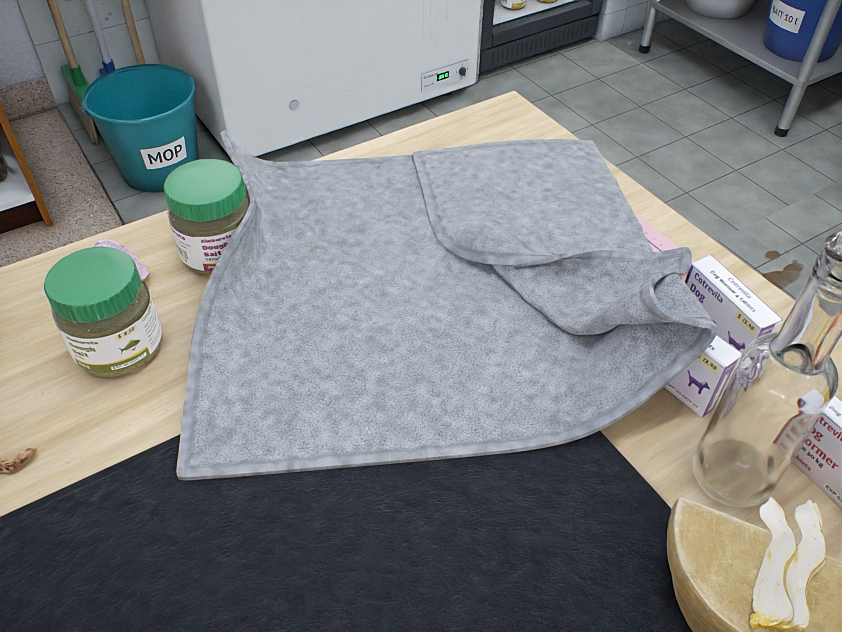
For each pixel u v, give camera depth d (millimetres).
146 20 2450
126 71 2137
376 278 697
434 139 855
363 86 2252
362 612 489
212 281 646
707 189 2191
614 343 596
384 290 686
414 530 528
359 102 2280
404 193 777
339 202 771
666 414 602
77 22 2343
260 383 610
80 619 485
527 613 490
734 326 607
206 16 1872
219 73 1982
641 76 2613
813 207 2139
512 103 906
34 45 2319
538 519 535
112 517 533
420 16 2206
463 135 861
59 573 506
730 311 606
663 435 589
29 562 511
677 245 737
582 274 685
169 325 662
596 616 489
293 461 560
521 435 577
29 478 559
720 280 617
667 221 762
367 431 579
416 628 483
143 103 2204
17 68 2346
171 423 593
